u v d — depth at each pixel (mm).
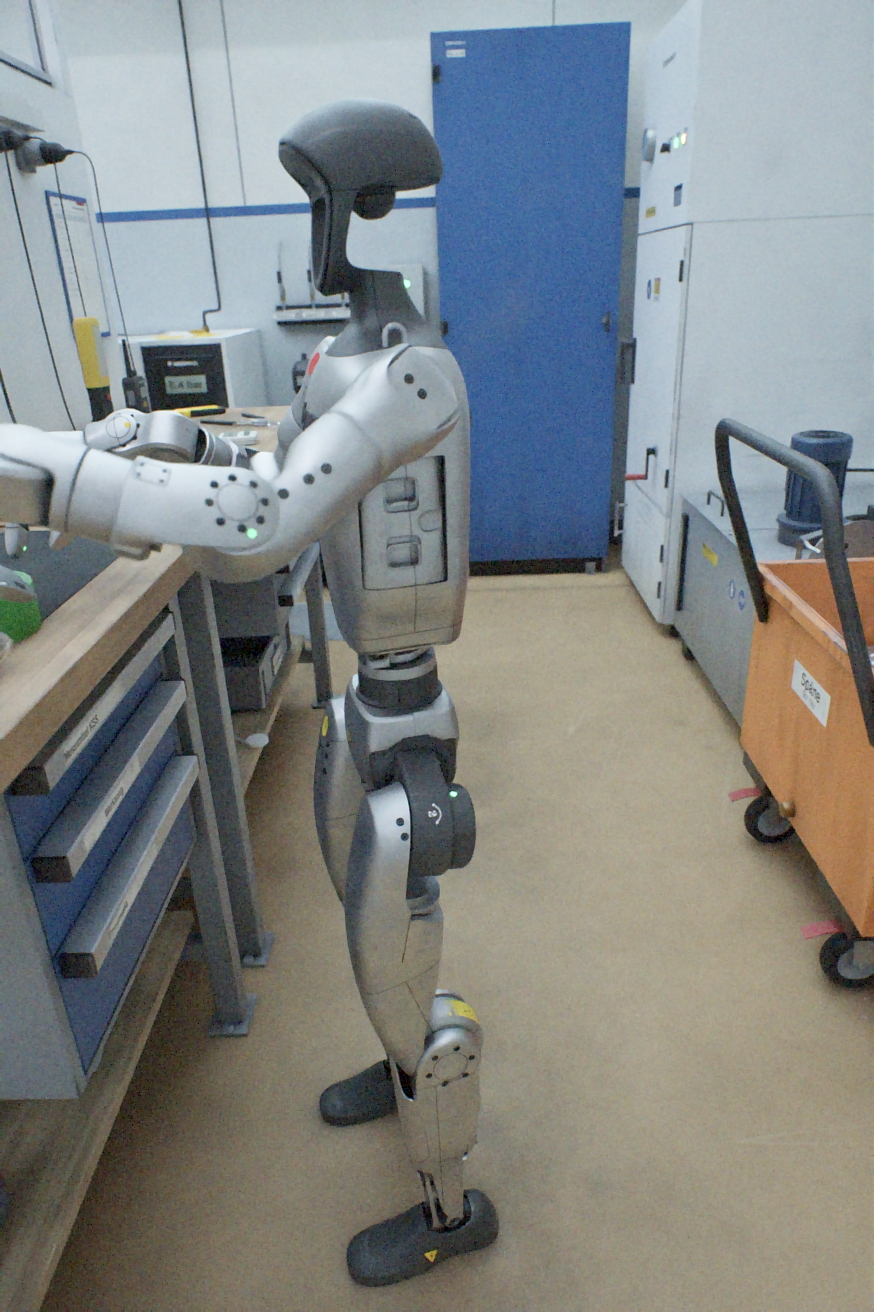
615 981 1542
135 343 3104
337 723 1034
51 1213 972
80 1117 1084
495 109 2947
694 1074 1358
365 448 619
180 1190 1217
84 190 2107
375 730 884
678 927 1662
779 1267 1091
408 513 768
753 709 1816
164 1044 1454
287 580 2055
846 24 2237
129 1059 1163
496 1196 1190
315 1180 1222
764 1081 1341
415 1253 1096
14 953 820
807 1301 1054
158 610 980
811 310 2518
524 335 3241
